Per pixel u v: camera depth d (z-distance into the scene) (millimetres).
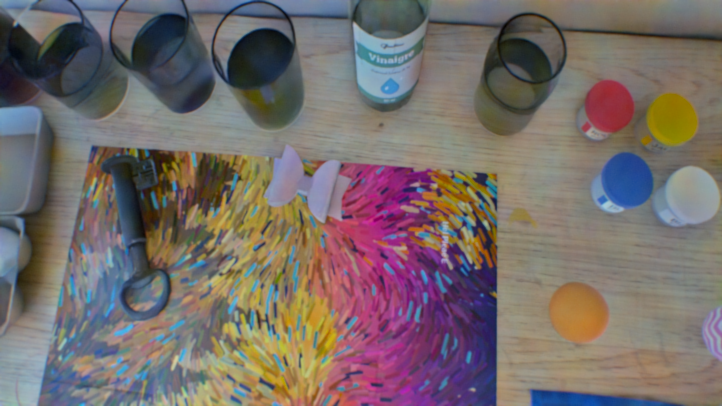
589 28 461
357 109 455
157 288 424
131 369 408
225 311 415
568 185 423
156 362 408
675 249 402
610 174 386
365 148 445
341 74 465
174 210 441
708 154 421
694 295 392
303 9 481
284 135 454
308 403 392
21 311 418
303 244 425
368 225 425
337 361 398
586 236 410
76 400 405
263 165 446
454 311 402
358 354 398
